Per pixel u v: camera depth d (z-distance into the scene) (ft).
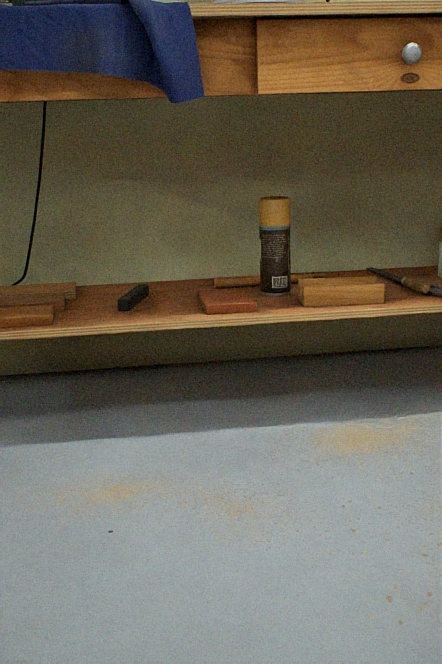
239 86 4.953
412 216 7.386
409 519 4.581
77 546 4.402
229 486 5.034
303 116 7.050
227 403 6.405
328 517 4.629
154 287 6.437
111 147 6.895
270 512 4.704
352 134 7.142
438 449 5.469
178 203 7.078
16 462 5.457
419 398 6.392
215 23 4.850
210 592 3.957
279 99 6.989
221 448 5.584
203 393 6.638
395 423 5.921
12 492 5.036
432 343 7.698
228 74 4.928
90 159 6.895
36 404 6.501
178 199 7.070
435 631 3.620
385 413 6.112
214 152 7.019
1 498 4.963
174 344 7.364
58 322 5.490
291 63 4.898
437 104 7.181
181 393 6.652
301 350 7.540
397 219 7.374
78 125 6.818
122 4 4.617
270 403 6.379
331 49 4.910
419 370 7.037
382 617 3.729
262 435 5.779
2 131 6.749
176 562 4.222
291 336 7.495
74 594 3.972
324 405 6.305
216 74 4.918
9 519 4.709
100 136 6.862
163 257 7.169
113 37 4.629
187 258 7.200
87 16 4.587
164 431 5.899
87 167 6.906
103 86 4.848
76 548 4.382
